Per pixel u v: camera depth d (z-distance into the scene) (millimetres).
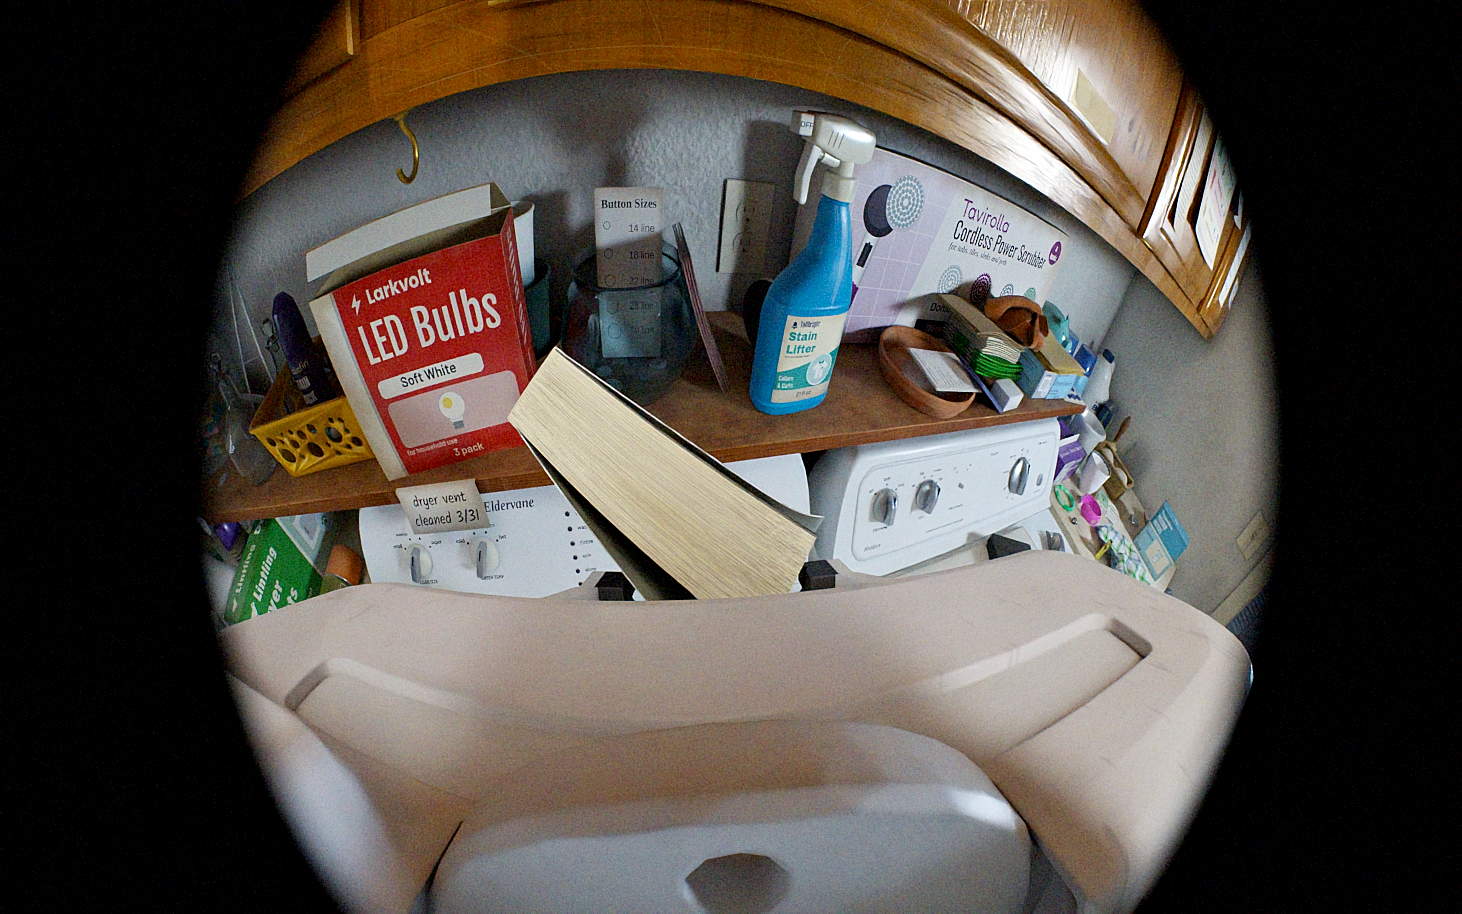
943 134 148
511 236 277
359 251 181
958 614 60
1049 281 586
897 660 51
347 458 288
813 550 609
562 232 426
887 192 418
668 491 113
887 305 531
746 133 414
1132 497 831
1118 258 702
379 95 74
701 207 462
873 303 523
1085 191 179
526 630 60
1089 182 163
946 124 144
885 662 51
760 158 438
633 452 117
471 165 332
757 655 56
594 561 455
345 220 285
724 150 421
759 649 58
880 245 465
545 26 88
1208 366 538
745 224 486
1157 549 622
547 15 86
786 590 104
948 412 464
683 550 108
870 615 65
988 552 620
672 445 118
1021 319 487
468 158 325
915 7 96
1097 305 806
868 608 68
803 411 448
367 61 63
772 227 504
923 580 77
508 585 429
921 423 470
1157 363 728
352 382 227
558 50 95
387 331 226
